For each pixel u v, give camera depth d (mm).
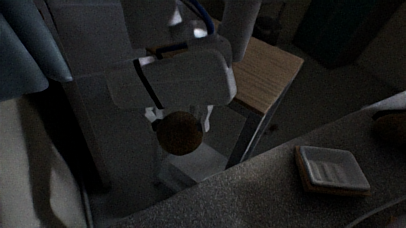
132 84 343
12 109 566
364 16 2167
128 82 345
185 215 399
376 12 2167
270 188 461
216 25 848
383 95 2392
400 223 185
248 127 626
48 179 671
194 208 410
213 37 283
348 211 457
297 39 2813
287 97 2135
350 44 2376
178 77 311
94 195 1269
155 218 389
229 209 419
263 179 472
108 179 1253
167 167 1281
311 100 2159
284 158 518
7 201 400
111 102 1742
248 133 639
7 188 413
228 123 1788
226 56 287
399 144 609
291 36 2856
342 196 477
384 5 2148
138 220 383
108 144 1493
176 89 316
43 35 387
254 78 660
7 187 414
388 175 535
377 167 545
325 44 2533
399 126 541
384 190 505
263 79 663
